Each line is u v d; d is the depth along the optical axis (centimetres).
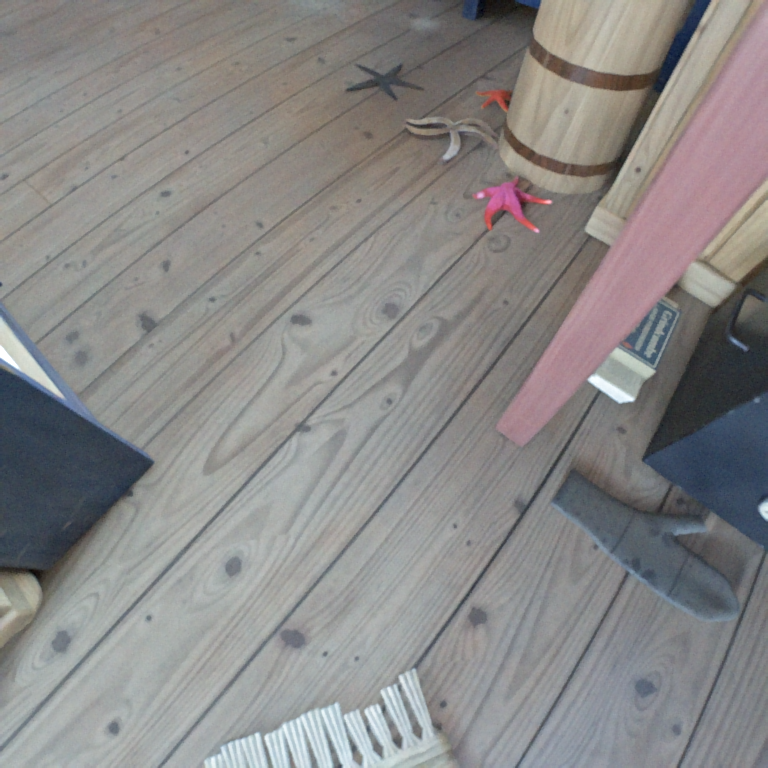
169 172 77.2
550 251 67.0
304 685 41.7
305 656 42.9
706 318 61.3
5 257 68.8
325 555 47.6
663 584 44.3
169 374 57.9
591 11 49.7
